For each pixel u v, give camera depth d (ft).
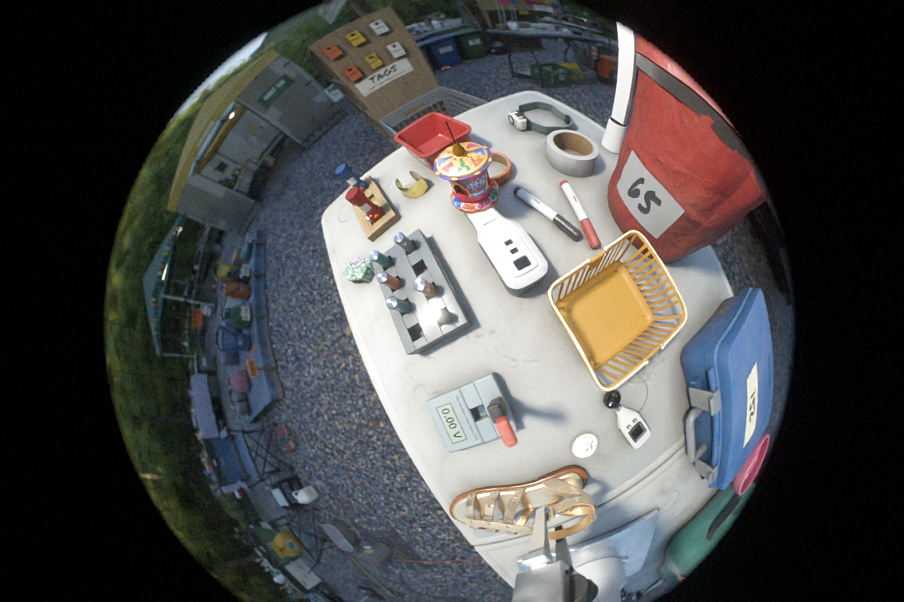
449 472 1.022
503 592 2.395
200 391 6.773
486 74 4.201
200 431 5.730
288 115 4.595
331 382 4.469
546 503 0.774
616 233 0.859
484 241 0.910
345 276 1.288
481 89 4.152
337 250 1.455
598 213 0.898
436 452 1.058
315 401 4.645
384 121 2.387
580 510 0.603
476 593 2.602
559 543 0.481
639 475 0.662
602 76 2.323
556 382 0.913
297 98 4.011
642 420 0.683
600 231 0.892
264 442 5.742
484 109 1.202
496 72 4.124
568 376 0.897
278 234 6.408
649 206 0.536
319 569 4.731
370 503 3.886
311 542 4.764
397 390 1.167
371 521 3.821
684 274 0.688
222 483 2.774
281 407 5.235
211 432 6.272
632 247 0.824
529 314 0.986
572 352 0.903
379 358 1.225
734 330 0.300
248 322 5.407
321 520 4.502
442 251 1.164
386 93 2.045
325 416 4.454
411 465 3.650
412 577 3.240
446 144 0.983
